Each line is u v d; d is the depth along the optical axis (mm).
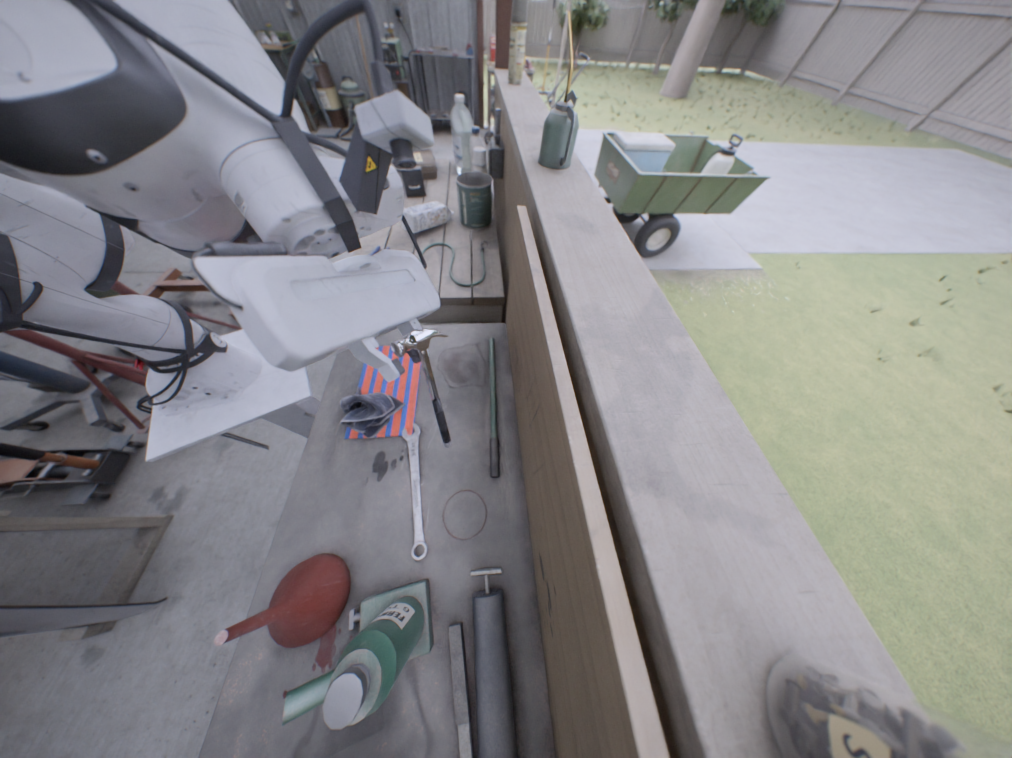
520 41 947
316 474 541
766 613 176
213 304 1944
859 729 117
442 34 3673
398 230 1065
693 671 160
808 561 194
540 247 468
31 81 122
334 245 236
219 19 156
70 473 1169
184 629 1001
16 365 1188
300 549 470
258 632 410
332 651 402
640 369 285
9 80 120
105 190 154
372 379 667
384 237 1032
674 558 191
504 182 1022
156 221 188
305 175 176
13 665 932
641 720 154
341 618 423
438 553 476
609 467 240
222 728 357
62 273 354
